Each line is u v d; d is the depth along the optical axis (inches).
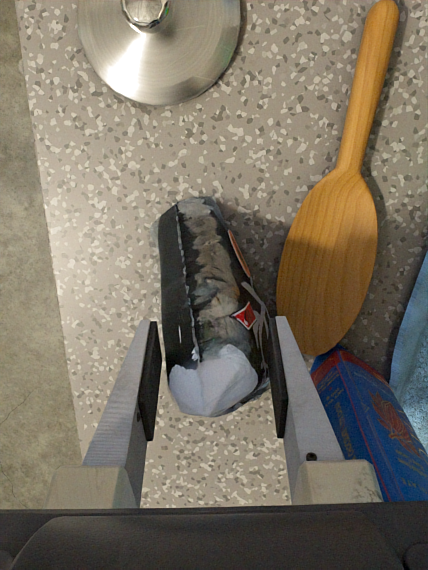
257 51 7.22
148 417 4.82
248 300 6.59
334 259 7.83
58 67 7.52
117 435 4.24
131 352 5.16
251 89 7.38
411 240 7.82
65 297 8.63
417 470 5.25
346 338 8.40
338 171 7.23
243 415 9.00
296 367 4.90
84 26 7.10
